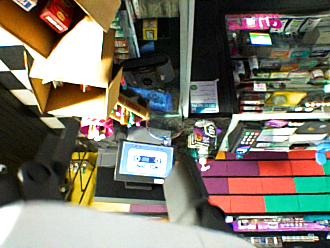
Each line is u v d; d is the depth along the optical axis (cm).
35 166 9.8
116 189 103.2
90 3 35.6
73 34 43.8
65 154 10.5
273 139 116.8
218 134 112.6
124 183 108.4
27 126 275.7
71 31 44.8
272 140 118.0
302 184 290.8
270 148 128.4
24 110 267.3
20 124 260.6
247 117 97.2
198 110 100.6
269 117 96.9
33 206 6.7
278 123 101.3
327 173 294.6
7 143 239.3
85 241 6.5
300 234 306.6
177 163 15.9
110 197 97.9
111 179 108.9
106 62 52.2
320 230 307.5
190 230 8.7
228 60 111.2
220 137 115.8
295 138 115.5
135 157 98.6
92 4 35.9
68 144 11.1
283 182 293.6
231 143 107.6
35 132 288.9
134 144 99.5
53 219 6.6
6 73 217.4
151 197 103.9
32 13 43.5
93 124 84.5
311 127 103.7
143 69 63.9
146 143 101.2
